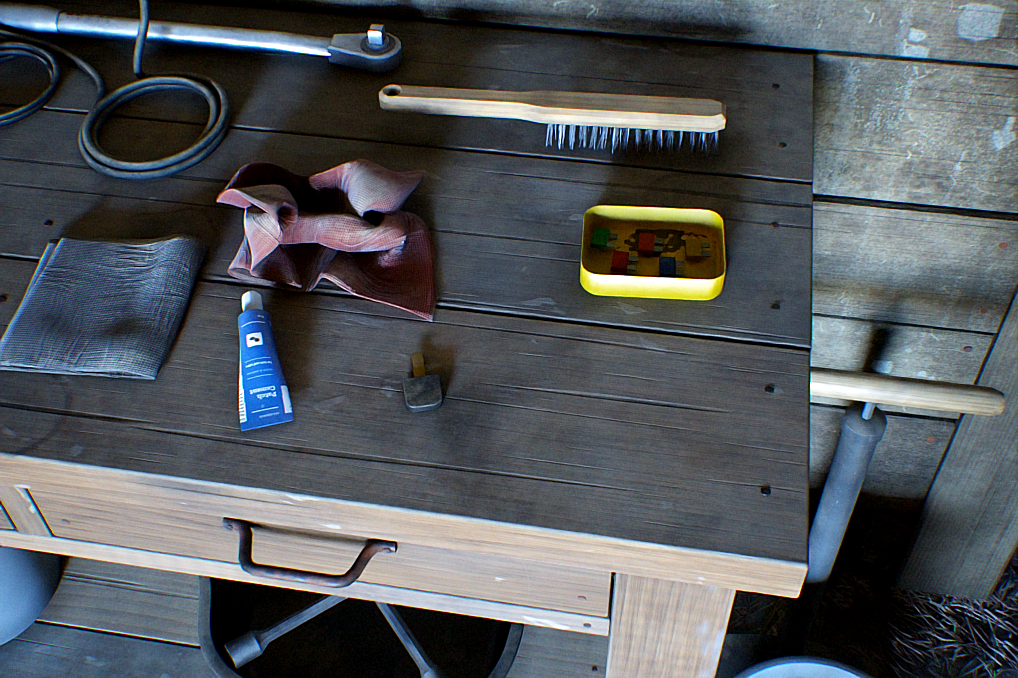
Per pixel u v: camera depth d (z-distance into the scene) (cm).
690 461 78.4
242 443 80.1
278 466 78.8
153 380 84.0
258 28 113.2
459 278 90.2
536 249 92.1
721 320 86.7
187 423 81.4
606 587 88.4
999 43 105.2
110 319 87.3
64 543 98.5
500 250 92.1
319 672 145.0
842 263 127.3
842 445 123.5
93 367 84.1
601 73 107.2
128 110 105.1
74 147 101.7
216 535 92.9
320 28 113.0
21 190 98.1
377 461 78.9
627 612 90.6
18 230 94.9
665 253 91.1
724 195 95.9
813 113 102.9
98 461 79.4
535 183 97.3
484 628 148.4
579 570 87.3
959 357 135.1
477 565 89.3
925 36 106.0
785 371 83.4
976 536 157.8
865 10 105.1
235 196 91.6
